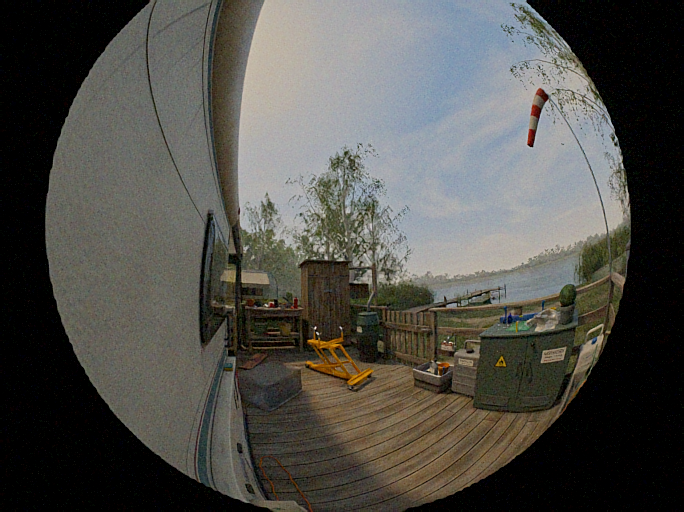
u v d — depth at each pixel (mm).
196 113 369
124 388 70
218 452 228
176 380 268
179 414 197
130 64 72
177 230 401
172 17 79
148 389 135
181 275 437
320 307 3632
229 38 286
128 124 131
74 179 51
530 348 727
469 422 743
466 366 1282
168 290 339
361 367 2459
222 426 398
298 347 3548
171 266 366
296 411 1290
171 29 102
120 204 156
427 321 2174
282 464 536
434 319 2068
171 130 269
